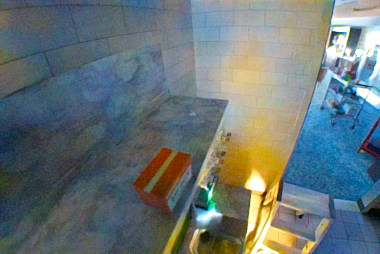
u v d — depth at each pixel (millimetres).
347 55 5020
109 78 456
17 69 221
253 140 1355
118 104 513
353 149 2128
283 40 850
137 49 552
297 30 785
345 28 4914
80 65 358
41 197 282
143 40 580
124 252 231
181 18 840
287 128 1167
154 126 585
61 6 270
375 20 2536
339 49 5788
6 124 213
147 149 476
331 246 1116
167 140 507
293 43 835
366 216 1245
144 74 621
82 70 362
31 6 213
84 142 400
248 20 862
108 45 430
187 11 895
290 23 780
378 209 1200
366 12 2322
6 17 178
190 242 672
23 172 248
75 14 308
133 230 268
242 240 622
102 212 299
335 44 5971
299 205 895
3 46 188
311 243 878
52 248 222
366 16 2342
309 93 947
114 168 413
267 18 815
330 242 1149
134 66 556
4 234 196
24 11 204
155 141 507
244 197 988
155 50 661
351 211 1342
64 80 320
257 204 1659
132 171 402
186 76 1043
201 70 1174
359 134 2418
